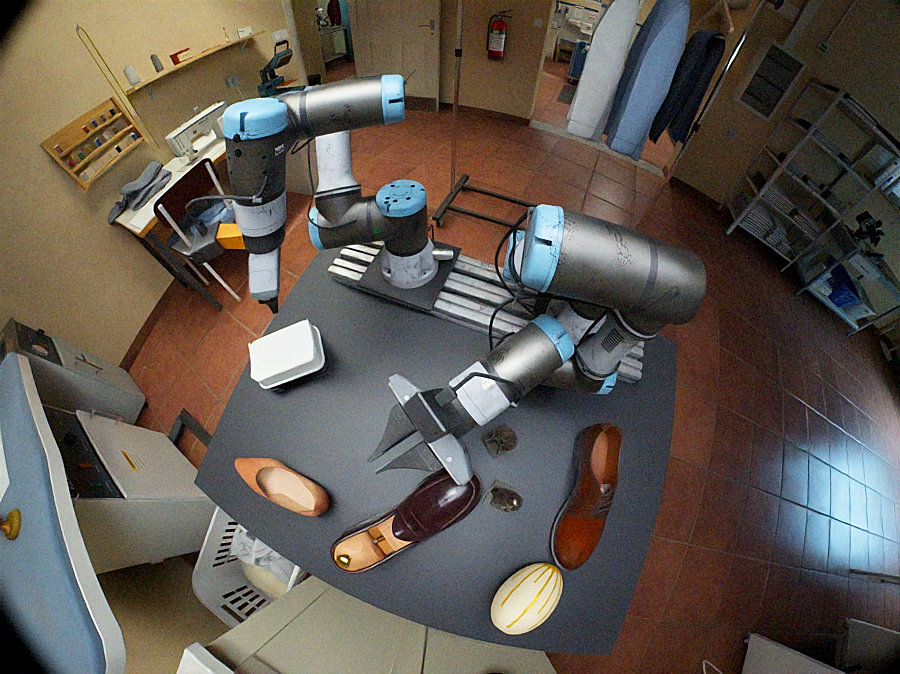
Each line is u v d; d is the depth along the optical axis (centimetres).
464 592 38.5
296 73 156.4
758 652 47.6
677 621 72.2
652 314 23.0
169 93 79.2
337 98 22.7
